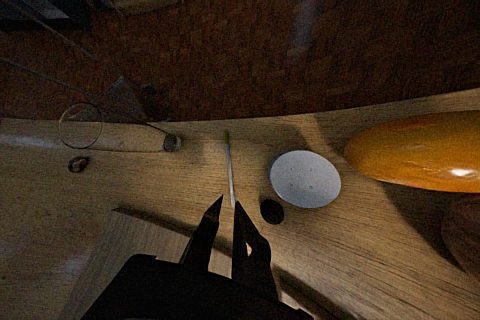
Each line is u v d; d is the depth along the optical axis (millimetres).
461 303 165
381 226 177
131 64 1551
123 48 1596
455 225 144
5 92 2088
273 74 994
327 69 880
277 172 179
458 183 122
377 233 178
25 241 403
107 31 1673
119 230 305
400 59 791
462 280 165
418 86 760
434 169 121
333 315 187
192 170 279
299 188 168
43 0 1632
